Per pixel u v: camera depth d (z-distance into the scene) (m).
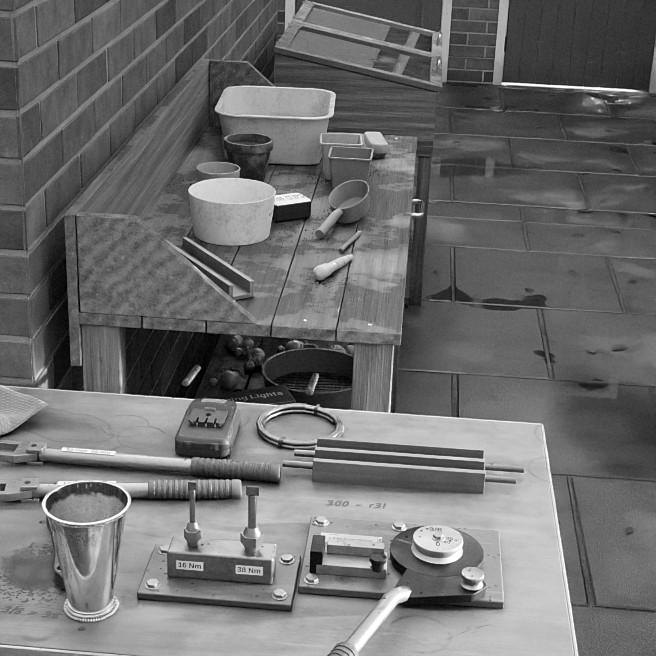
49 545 1.503
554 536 1.562
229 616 1.389
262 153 2.835
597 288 4.789
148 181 2.640
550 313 4.542
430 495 1.642
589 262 5.049
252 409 1.847
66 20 2.189
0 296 2.093
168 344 3.318
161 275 2.117
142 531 1.539
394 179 2.948
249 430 1.787
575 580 3.011
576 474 3.482
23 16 1.960
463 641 1.364
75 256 2.116
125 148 2.469
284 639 1.356
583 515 3.283
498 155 6.470
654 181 6.140
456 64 7.998
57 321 2.259
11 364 2.137
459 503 1.626
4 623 1.363
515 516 1.602
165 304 2.136
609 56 7.903
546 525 1.585
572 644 1.366
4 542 1.506
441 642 1.361
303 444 1.736
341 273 2.371
